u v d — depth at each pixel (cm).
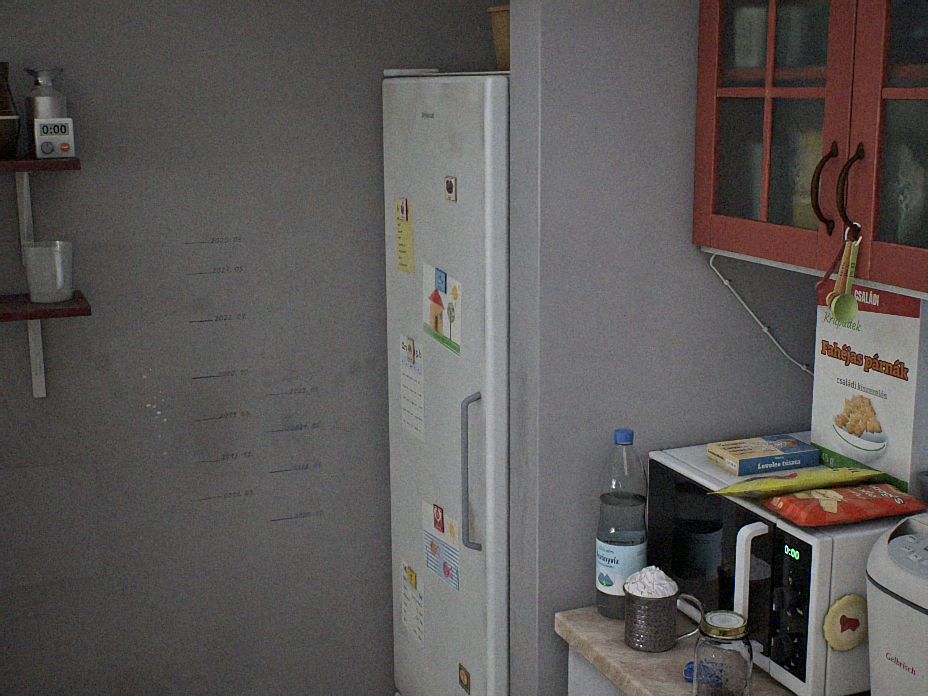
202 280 269.9
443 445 252.4
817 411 214.4
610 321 216.6
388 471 295.0
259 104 267.4
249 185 269.9
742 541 189.7
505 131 219.7
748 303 226.8
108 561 273.8
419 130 249.9
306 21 267.9
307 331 281.0
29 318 238.0
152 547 276.9
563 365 214.8
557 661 225.8
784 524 186.7
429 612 269.4
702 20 209.5
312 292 279.7
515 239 217.1
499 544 234.9
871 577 172.2
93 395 265.8
